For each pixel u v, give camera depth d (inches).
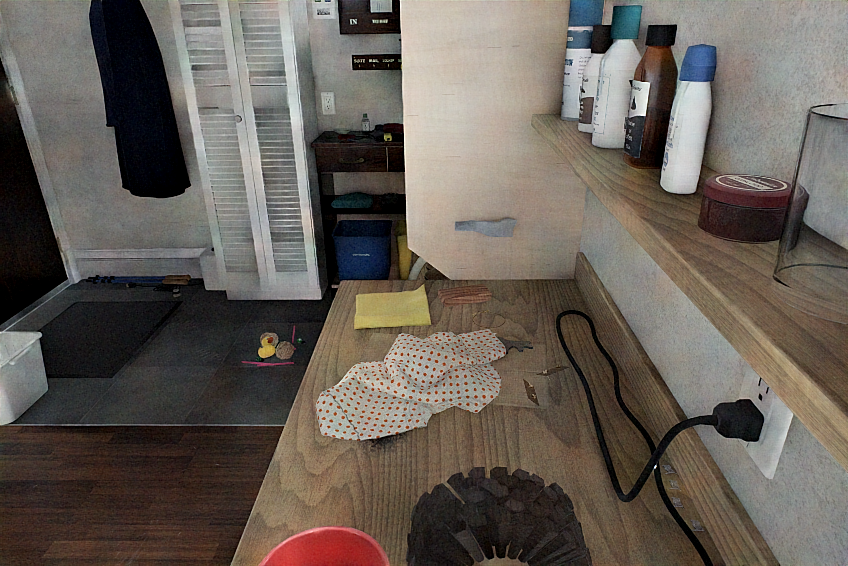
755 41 20.45
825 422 9.19
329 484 25.65
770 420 19.24
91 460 77.14
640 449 27.46
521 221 45.21
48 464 76.55
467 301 41.87
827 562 16.74
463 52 40.08
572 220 45.08
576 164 25.97
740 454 21.59
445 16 39.15
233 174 108.92
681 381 26.88
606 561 21.77
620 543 22.52
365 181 122.03
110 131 119.84
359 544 18.60
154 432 82.32
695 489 24.04
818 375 9.72
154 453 78.24
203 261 122.89
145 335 107.99
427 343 32.76
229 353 102.01
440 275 85.10
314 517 23.93
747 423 19.59
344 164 107.72
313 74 114.20
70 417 85.75
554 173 43.54
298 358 100.13
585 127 31.55
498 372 33.39
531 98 41.28
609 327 36.24
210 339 106.71
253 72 101.08
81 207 127.04
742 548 20.30
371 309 40.99
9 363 82.99
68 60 114.09
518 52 40.00
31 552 63.65
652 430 28.73
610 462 26.01
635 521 23.50
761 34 20.07
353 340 37.40
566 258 46.45
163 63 113.94
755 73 20.46
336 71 113.86
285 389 91.60
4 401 82.81
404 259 117.89
